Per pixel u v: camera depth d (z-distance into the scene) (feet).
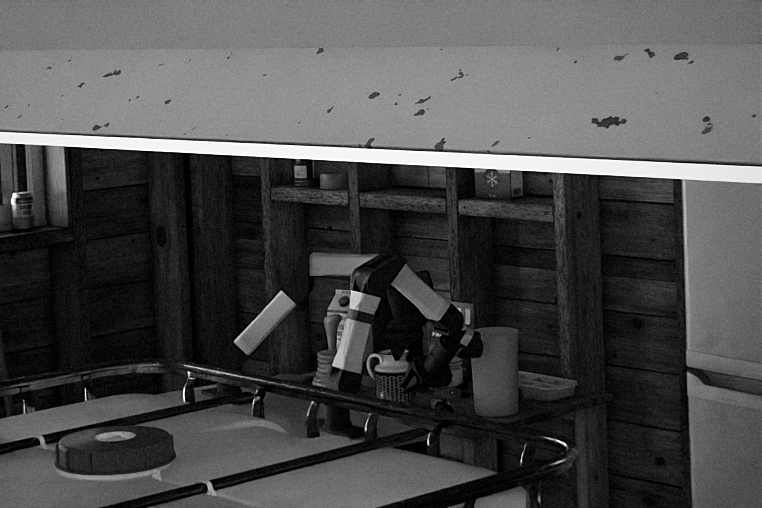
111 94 2.504
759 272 12.581
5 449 10.859
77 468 10.173
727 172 1.943
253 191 21.182
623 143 1.842
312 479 9.966
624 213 17.440
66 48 2.701
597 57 1.984
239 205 21.374
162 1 2.535
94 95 2.528
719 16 1.896
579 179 17.437
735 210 12.705
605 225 17.611
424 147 2.018
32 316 20.400
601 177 17.607
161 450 10.272
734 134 1.765
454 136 2.004
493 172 18.099
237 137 2.240
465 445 15.986
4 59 2.777
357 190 19.260
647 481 17.489
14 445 10.900
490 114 2.002
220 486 9.878
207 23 2.471
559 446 10.165
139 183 21.341
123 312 21.220
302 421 15.974
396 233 19.601
